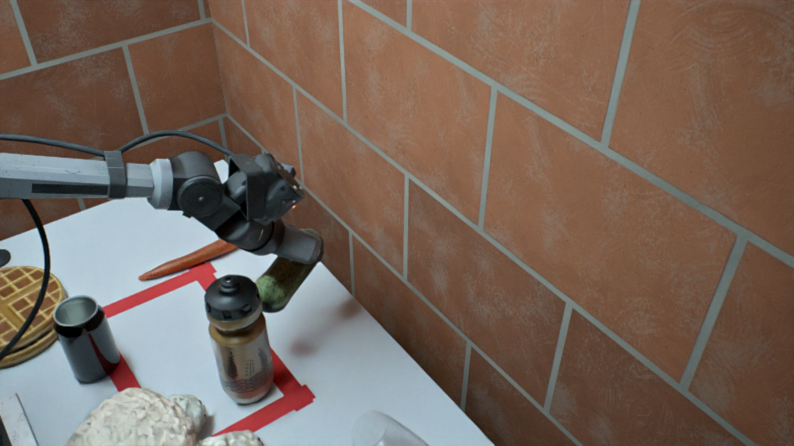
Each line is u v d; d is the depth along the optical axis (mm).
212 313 916
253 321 935
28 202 804
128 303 1173
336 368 1078
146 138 837
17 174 736
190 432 866
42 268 1233
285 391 1046
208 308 921
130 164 814
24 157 758
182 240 1290
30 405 1024
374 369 1077
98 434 816
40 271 1174
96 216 1338
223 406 1026
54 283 1154
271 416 1013
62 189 762
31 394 1038
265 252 945
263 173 852
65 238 1291
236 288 918
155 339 1117
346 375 1069
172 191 818
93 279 1214
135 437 816
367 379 1064
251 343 950
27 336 1071
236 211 863
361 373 1072
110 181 779
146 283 1208
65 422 1003
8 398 1013
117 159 799
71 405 1024
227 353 952
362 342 1117
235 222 886
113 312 1158
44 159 767
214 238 1295
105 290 1195
